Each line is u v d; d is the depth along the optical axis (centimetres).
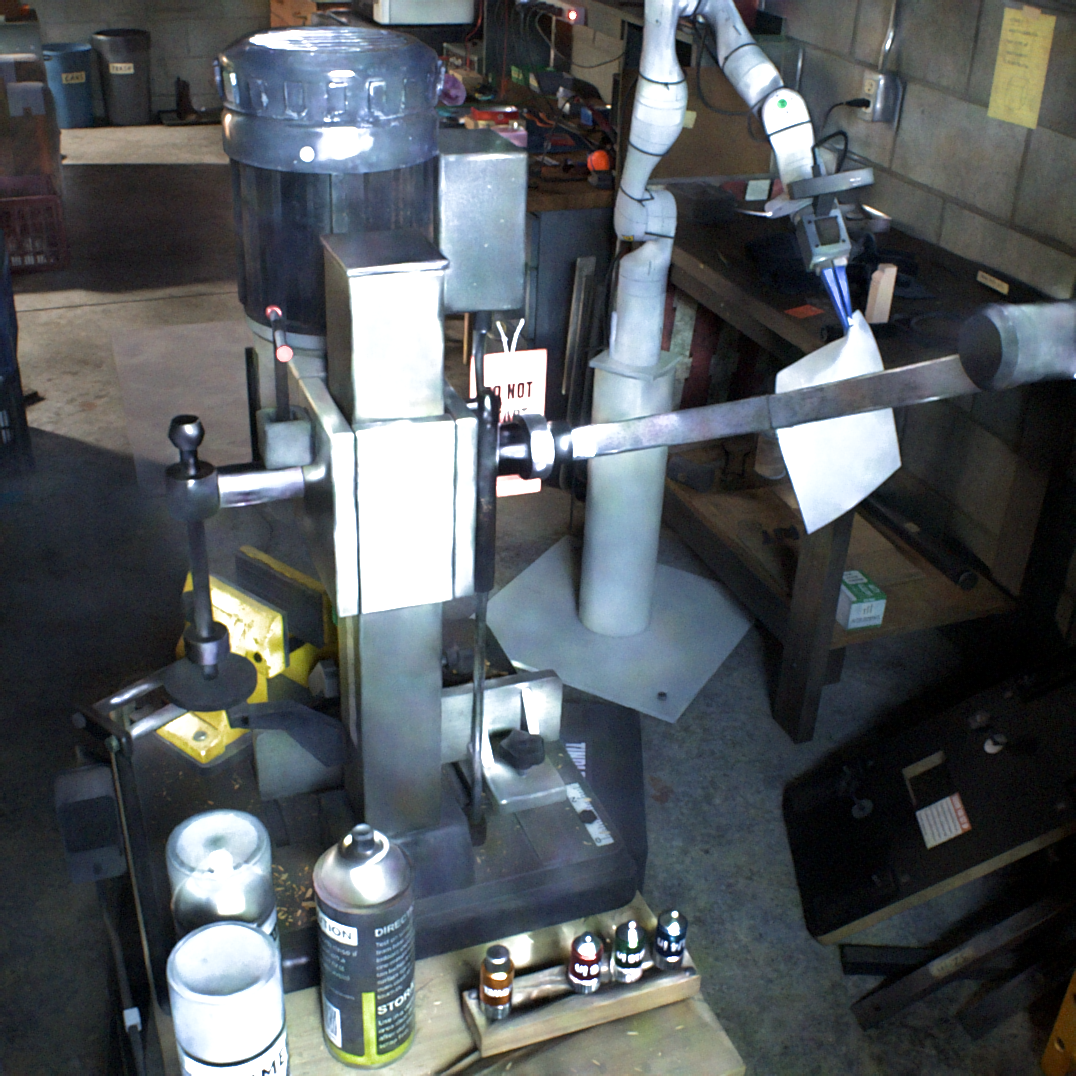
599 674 267.8
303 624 111.1
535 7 371.1
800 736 251.2
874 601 242.7
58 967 196.4
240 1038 73.2
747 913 212.8
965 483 273.5
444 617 286.1
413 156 82.1
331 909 82.9
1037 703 214.7
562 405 336.9
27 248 482.8
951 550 281.2
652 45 219.5
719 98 309.7
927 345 217.4
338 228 81.8
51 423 363.8
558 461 93.6
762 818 233.2
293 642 112.2
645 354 252.2
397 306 75.6
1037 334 59.2
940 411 277.8
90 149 640.9
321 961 87.0
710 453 309.3
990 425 263.4
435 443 79.1
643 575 274.3
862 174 190.1
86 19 682.0
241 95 79.1
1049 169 237.3
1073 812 193.2
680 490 292.0
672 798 237.0
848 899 207.1
